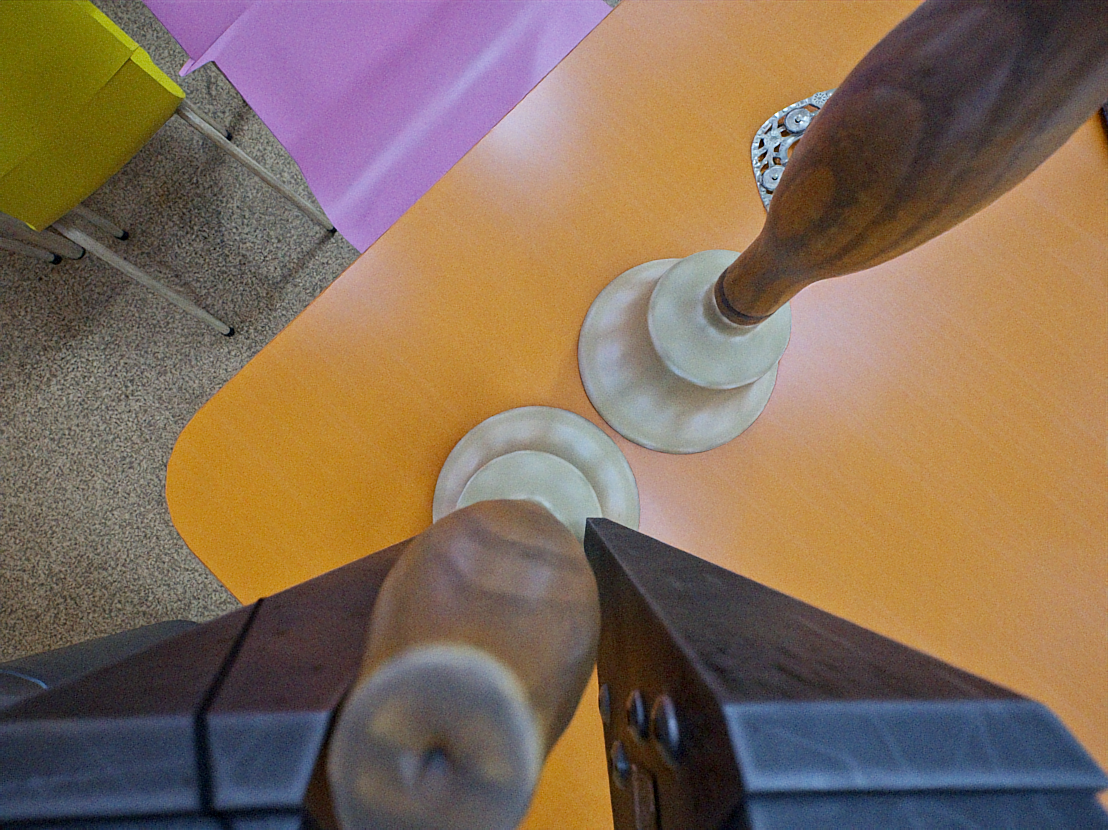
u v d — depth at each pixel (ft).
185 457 0.615
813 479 0.610
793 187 0.232
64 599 2.926
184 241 3.208
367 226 1.659
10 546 2.966
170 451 3.035
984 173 0.171
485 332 0.635
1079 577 0.595
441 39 1.634
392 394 0.625
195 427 0.620
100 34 1.723
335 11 1.354
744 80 0.680
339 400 0.624
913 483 0.610
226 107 3.328
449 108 1.724
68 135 1.852
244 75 1.266
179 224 3.223
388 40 1.513
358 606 0.179
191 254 3.197
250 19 1.214
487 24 1.696
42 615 2.915
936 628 0.588
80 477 3.016
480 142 0.669
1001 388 0.625
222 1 1.153
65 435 3.049
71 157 1.919
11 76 1.599
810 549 0.600
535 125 0.672
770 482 0.610
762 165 0.658
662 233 0.652
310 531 0.603
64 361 3.108
